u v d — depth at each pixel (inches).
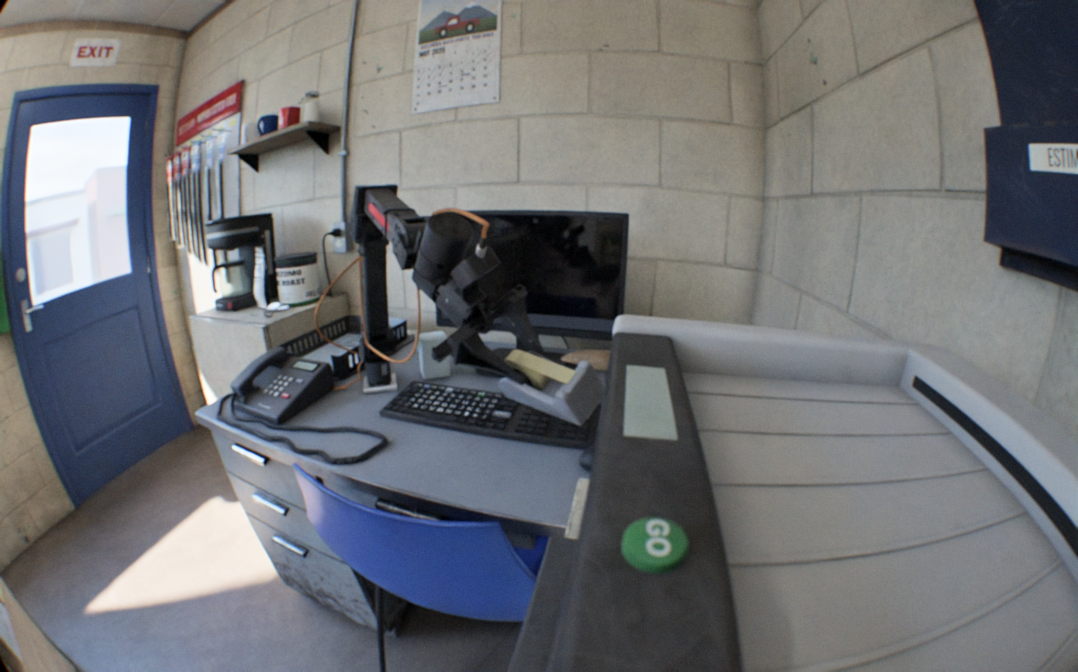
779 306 32.70
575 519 13.82
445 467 23.71
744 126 35.19
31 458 20.19
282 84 43.99
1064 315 3.79
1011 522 2.89
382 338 32.02
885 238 15.77
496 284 38.00
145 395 54.03
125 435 47.29
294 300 44.05
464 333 18.38
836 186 21.09
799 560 4.15
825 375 9.97
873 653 2.33
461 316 19.34
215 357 40.73
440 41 38.39
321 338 46.75
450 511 20.70
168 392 60.74
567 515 19.95
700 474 4.87
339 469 22.36
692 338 10.62
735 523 5.16
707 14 31.55
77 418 34.60
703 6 31.28
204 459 58.38
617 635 2.67
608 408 6.79
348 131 44.50
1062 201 2.85
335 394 32.33
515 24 36.40
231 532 43.29
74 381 34.58
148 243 52.08
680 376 8.13
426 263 18.93
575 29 35.42
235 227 40.13
